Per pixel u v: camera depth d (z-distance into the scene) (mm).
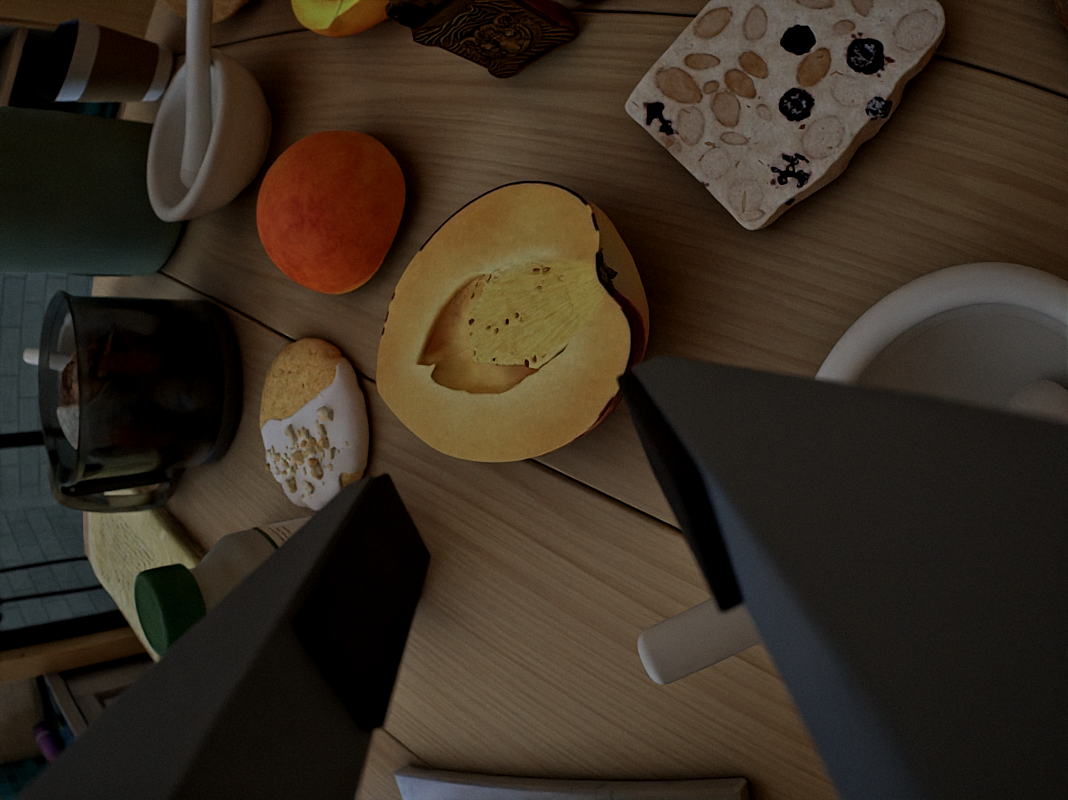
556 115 232
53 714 1312
